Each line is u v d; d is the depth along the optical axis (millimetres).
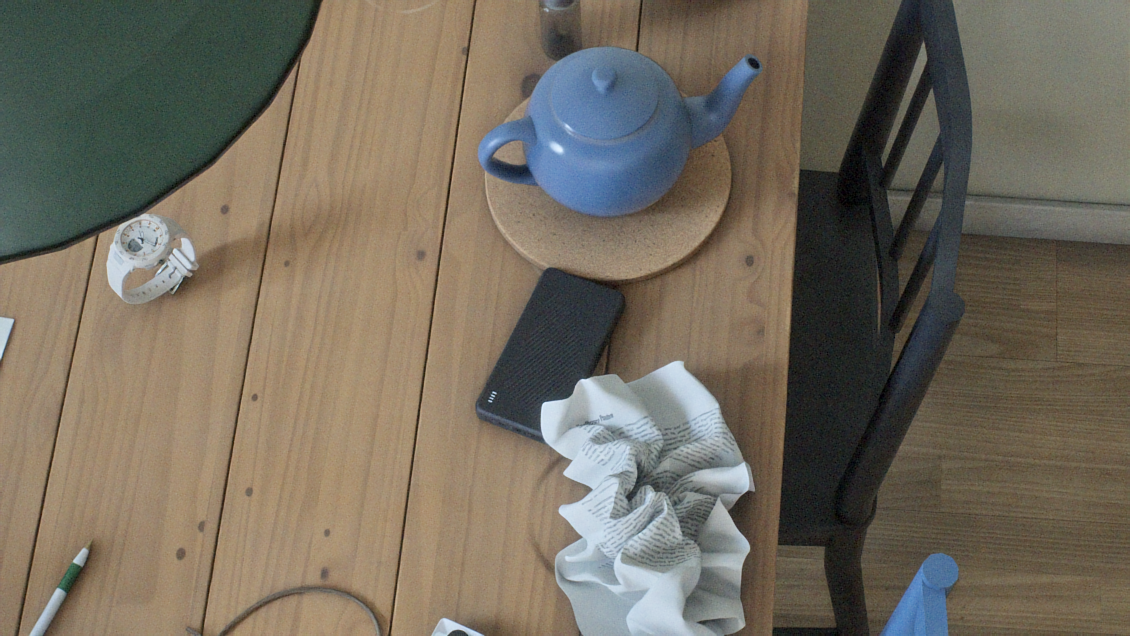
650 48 2135
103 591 1909
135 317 2023
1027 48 2595
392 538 1925
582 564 1904
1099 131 2717
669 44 2136
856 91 2694
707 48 2133
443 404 1978
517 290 2026
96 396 1989
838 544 2279
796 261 2364
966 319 2855
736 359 1991
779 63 2124
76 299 2032
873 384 2183
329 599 1902
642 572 1835
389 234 2054
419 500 1939
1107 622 2674
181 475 1954
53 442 1971
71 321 2023
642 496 1873
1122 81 2630
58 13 1116
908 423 2060
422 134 2099
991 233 2900
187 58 1155
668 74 1994
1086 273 2879
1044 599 2689
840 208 2391
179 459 1961
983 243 2902
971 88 2668
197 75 1161
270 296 2029
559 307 1998
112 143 1145
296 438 1967
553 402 1930
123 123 1144
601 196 1971
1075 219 2857
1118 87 2640
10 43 1111
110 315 2024
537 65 2129
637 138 1952
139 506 1942
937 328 1911
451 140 2096
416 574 1910
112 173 1151
